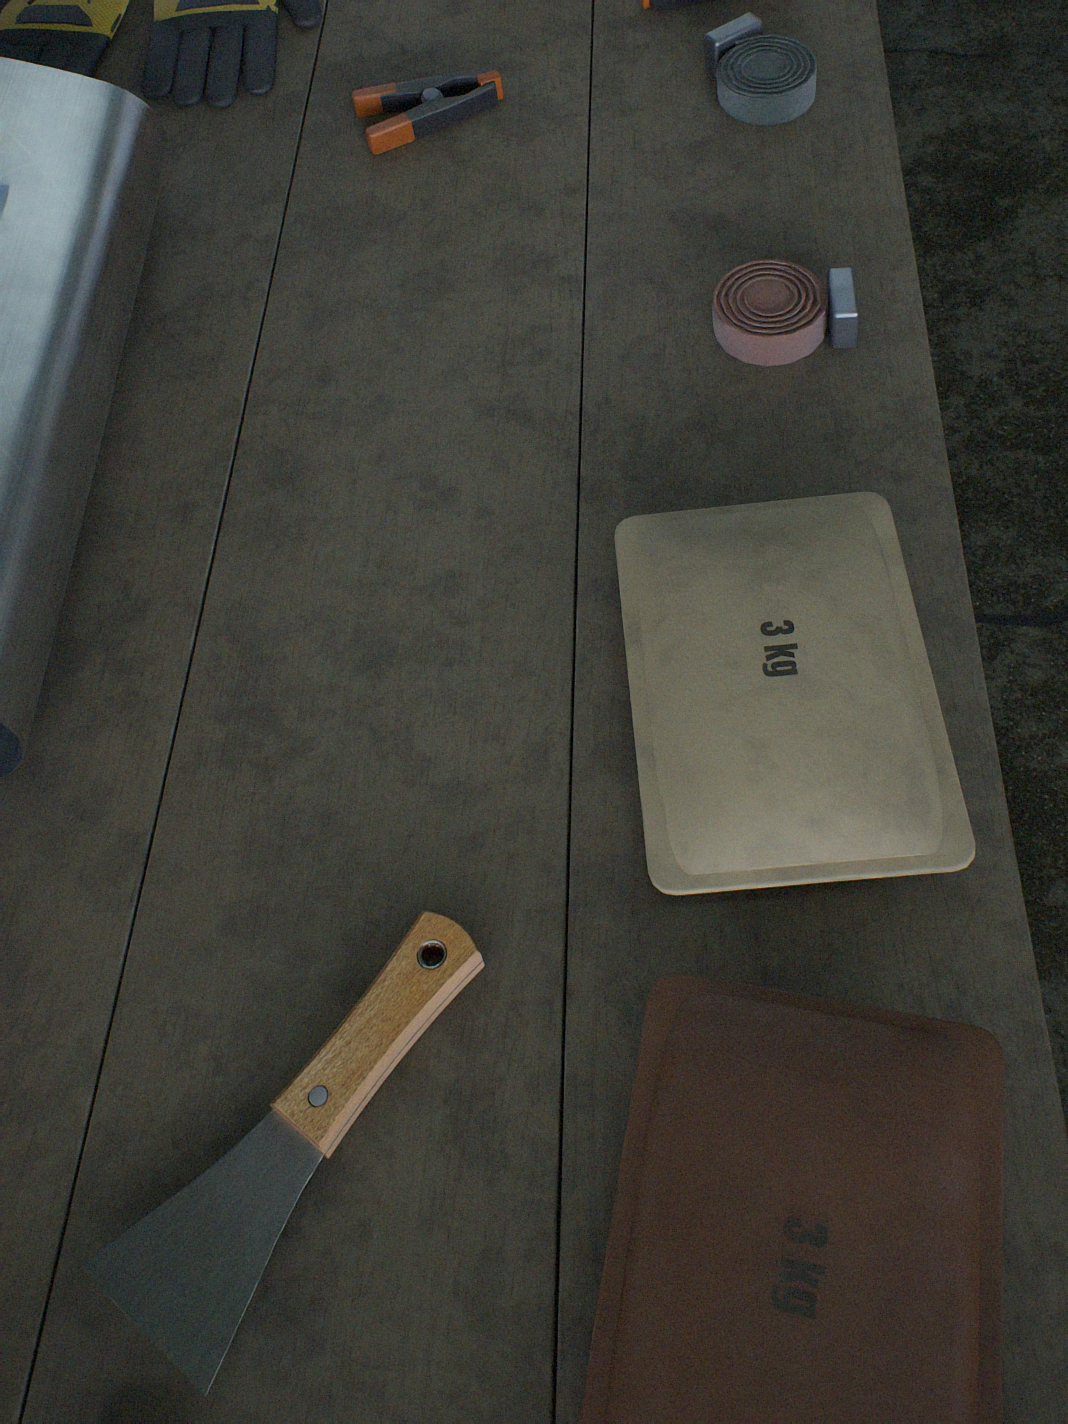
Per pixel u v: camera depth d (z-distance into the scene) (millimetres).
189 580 887
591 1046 699
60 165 976
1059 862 1563
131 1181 685
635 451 914
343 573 879
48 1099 711
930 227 2150
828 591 782
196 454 947
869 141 1065
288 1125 683
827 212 1025
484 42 1182
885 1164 614
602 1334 605
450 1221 661
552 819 770
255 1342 641
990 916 718
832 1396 568
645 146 1087
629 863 752
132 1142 695
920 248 2127
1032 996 694
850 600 779
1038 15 2415
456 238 1047
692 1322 588
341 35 1206
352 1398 625
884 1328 580
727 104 1091
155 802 799
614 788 777
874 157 1054
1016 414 1927
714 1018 667
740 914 730
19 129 985
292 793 794
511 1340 631
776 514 829
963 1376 578
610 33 1173
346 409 959
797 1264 592
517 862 758
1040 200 2160
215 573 888
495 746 799
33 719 807
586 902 741
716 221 1031
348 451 937
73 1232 675
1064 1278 627
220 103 1157
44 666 812
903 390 922
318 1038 714
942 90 2330
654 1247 610
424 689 825
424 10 1216
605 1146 673
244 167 1117
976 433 1915
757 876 712
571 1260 647
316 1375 631
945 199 2182
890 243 1001
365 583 873
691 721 747
